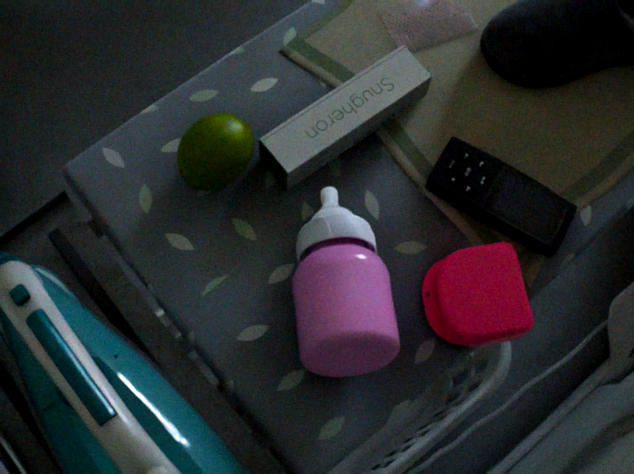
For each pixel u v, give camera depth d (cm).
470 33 87.0
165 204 78.3
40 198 172.8
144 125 81.0
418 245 78.4
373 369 71.2
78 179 78.7
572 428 125.7
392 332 67.8
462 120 83.2
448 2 88.0
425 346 75.1
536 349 167.8
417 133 82.3
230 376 73.1
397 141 81.9
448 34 86.6
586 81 85.9
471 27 87.2
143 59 185.8
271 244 77.6
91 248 77.4
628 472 64.5
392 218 79.1
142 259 76.3
